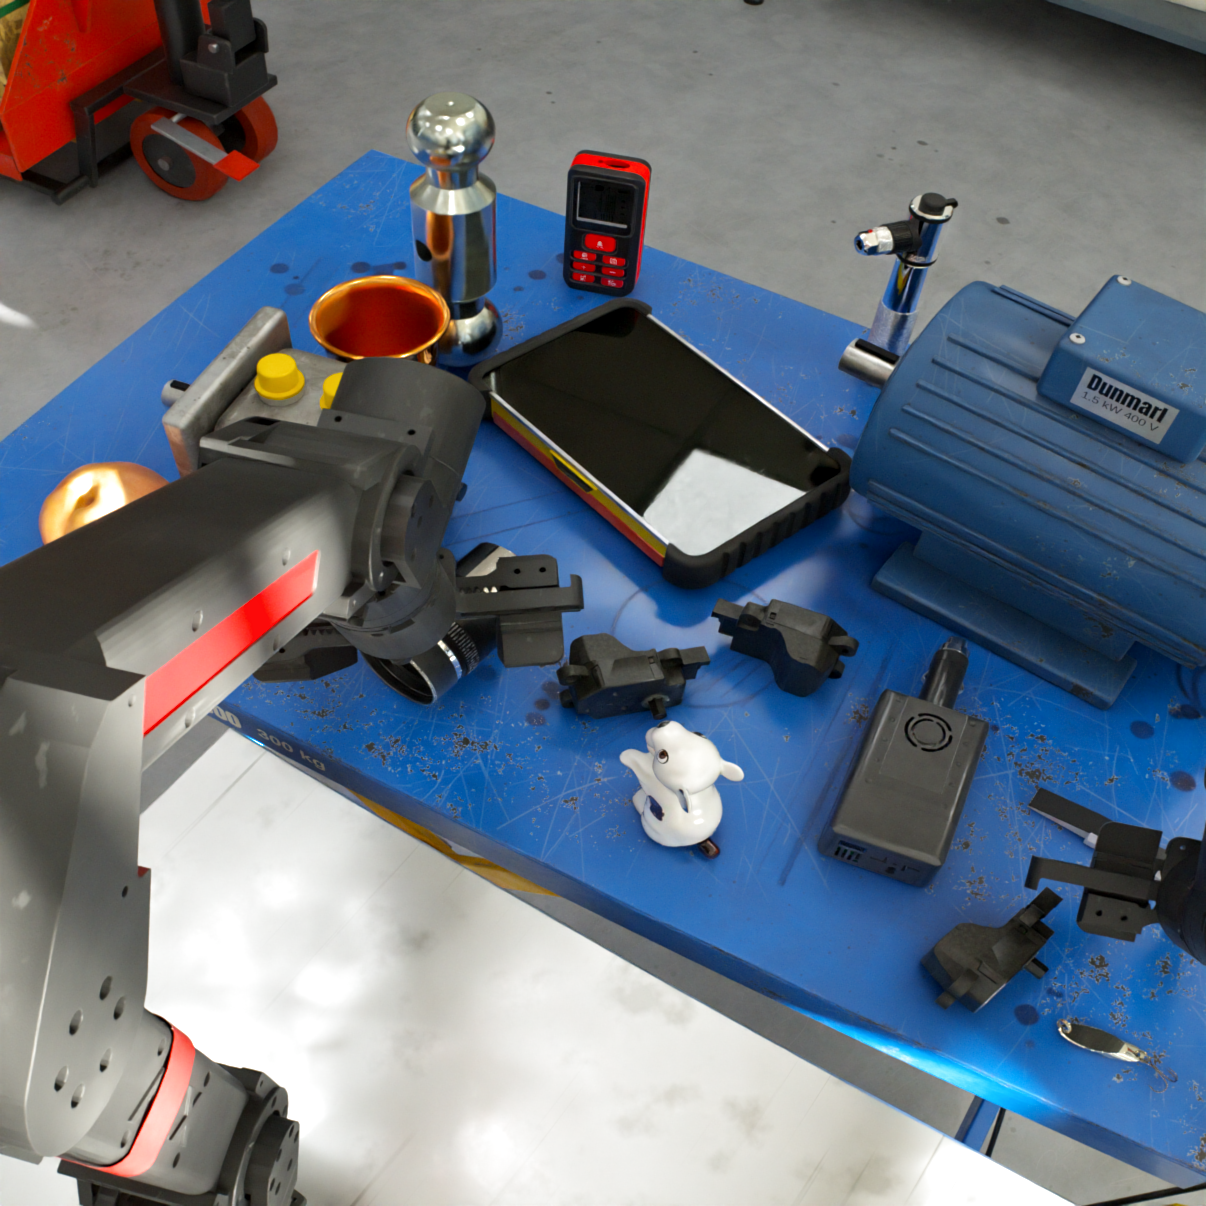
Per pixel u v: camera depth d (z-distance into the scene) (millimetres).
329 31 2499
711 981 1418
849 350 784
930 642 792
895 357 775
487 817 706
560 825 706
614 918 709
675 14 2607
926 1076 1365
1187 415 635
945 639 794
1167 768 748
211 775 711
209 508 386
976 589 801
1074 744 755
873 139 2377
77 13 1888
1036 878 618
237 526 374
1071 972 671
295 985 645
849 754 743
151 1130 371
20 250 2062
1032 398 689
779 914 682
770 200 2241
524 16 2568
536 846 698
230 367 725
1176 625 692
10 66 1898
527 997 649
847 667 778
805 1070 635
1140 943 682
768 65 2509
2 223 2101
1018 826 721
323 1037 630
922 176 2317
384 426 529
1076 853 713
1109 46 2665
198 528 367
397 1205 584
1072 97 2524
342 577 447
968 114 2454
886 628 796
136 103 2323
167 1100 378
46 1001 248
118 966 282
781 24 2610
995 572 779
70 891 250
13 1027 247
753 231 2186
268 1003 638
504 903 679
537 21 2559
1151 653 797
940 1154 613
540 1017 644
